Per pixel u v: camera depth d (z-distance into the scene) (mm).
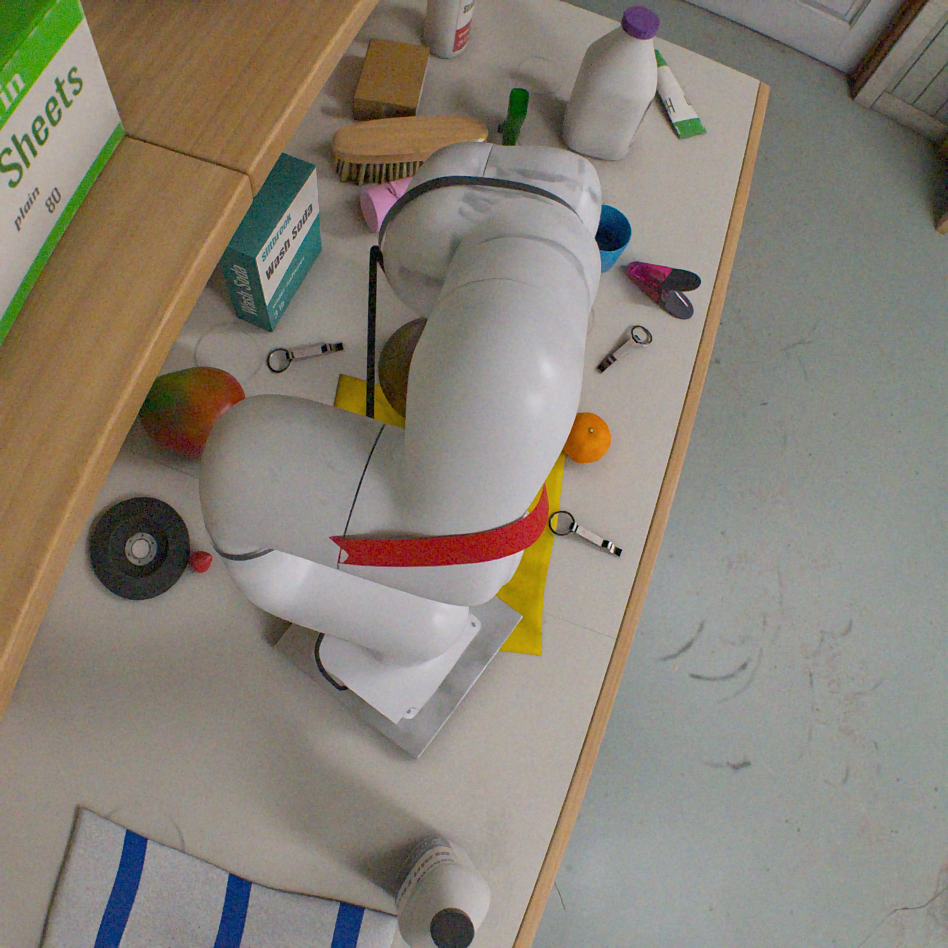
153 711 783
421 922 590
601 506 912
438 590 384
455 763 808
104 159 375
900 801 1733
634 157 1072
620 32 886
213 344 912
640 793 1677
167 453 866
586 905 1588
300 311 938
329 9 428
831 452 1989
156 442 824
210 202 379
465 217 416
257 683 806
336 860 762
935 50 2095
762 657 1803
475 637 831
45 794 739
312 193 835
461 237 414
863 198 2275
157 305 359
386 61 1014
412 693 734
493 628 836
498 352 319
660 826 1659
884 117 2412
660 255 1026
